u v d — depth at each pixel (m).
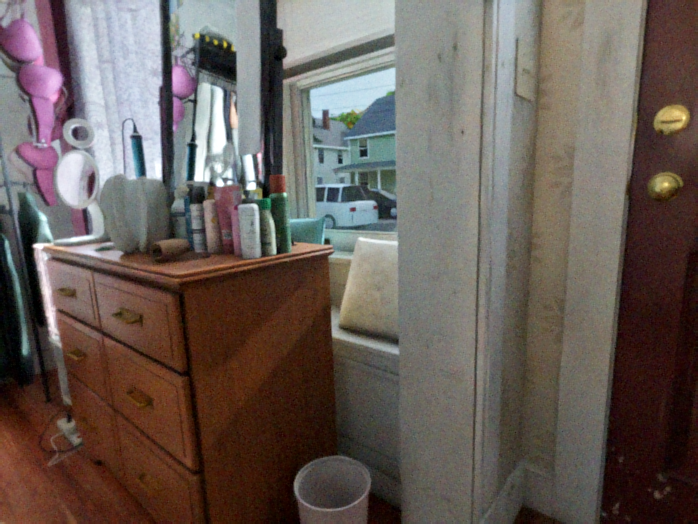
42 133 1.757
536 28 0.956
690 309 0.900
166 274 0.809
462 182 0.805
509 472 1.127
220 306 0.871
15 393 2.026
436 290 0.884
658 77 0.860
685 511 0.959
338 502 1.097
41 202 2.205
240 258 0.936
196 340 0.835
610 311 0.974
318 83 1.580
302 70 1.534
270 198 0.967
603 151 0.930
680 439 0.951
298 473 1.025
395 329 1.165
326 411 1.175
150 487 1.062
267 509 1.032
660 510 0.992
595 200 0.956
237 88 1.170
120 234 1.030
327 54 1.459
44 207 2.217
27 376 1.804
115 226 1.060
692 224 0.864
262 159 1.085
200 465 0.893
